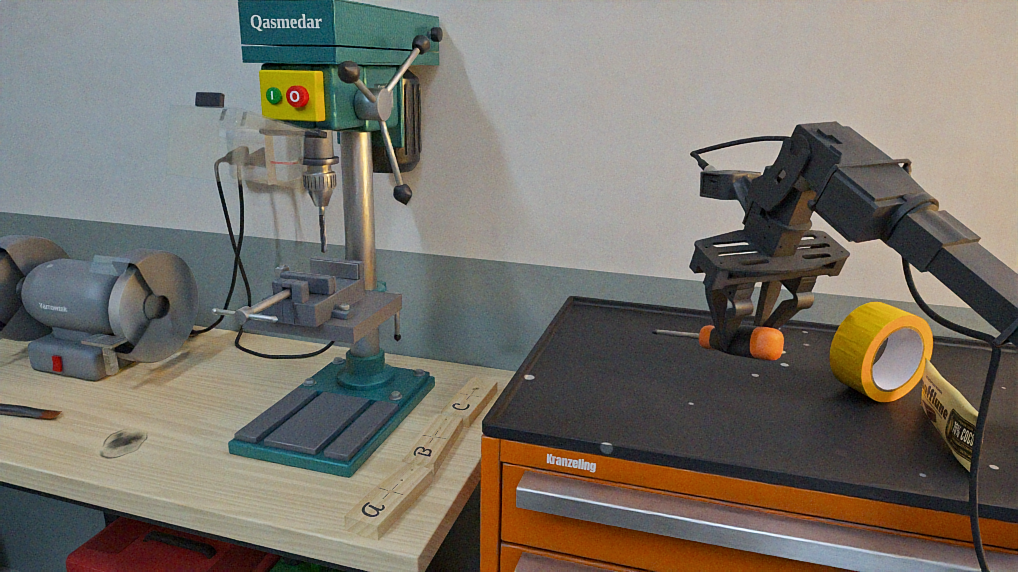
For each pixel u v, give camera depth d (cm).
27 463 93.4
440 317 127.5
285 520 83.4
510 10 109.0
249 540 84.4
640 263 114.5
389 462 96.2
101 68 133.4
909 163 53.4
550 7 107.2
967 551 63.4
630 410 80.2
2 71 140.4
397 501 84.3
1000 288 45.0
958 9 92.4
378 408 104.8
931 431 76.7
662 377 88.9
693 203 109.4
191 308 124.2
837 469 69.0
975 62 93.6
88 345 118.5
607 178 112.1
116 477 90.9
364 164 102.7
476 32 111.4
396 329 115.4
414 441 97.9
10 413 105.0
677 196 109.8
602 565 75.9
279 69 87.7
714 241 63.6
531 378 87.9
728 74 102.8
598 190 113.1
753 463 69.8
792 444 73.5
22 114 142.0
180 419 106.1
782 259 62.6
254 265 135.9
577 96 109.8
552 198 115.6
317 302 90.8
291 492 88.9
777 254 62.6
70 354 116.7
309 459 93.2
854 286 106.1
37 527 178.4
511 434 73.9
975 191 97.9
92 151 139.5
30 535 180.2
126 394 113.5
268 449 95.0
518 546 78.5
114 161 138.7
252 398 113.4
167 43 127.8
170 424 104.6
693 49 103.2
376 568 79.9
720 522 67.1
